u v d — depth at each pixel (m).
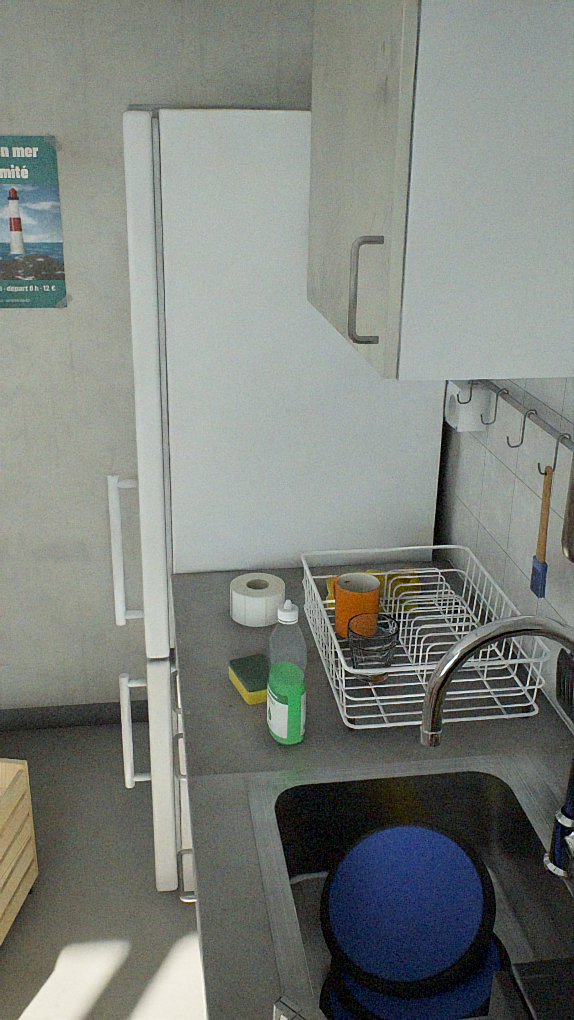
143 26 2.301
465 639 1.056
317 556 2.027
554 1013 0.703
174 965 2.157
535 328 1.252
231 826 1.265
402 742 1.441
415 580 1.897
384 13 1.171
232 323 1.817
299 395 1.889
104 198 2.432
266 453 1.924
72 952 2.186
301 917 1.325
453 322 1.233
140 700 2.995
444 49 1.110
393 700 1.546
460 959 1.158
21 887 2.260
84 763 2.826
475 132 1.149
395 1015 1.135
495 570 1.777
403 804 1.382
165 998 2.075
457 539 1.988
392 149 1.160
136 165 1.689
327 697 1.551
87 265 2.487
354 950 1.200
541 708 1.531
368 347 1.324
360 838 1.310
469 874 1.228
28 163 2.374
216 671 1.619
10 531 2.727
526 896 1.294
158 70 2.341
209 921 1.114
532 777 1.366
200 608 1.827
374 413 1.926
